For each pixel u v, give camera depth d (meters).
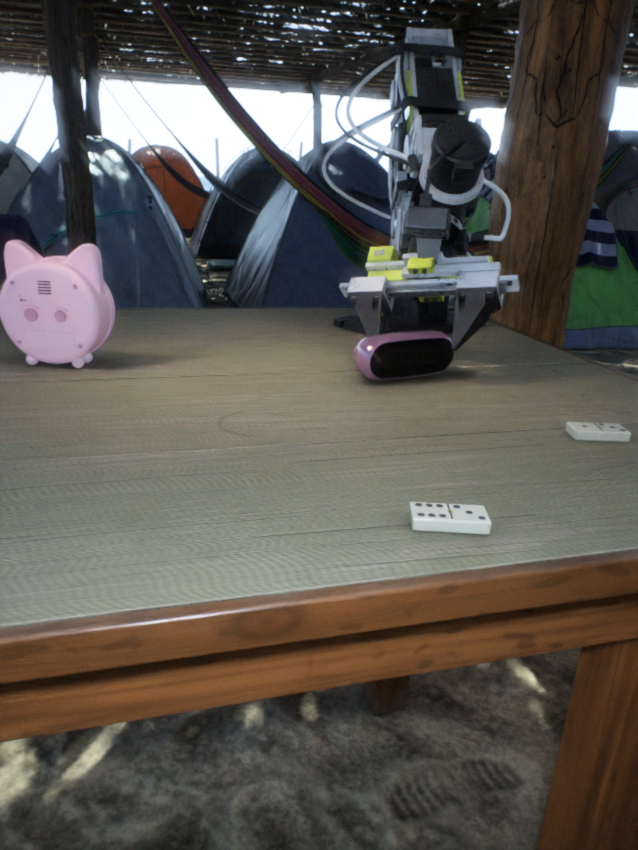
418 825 1.046
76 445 0.508
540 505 0.444
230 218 8.202
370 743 1.191
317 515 0.417
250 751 1.167
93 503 0.420
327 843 1.008
